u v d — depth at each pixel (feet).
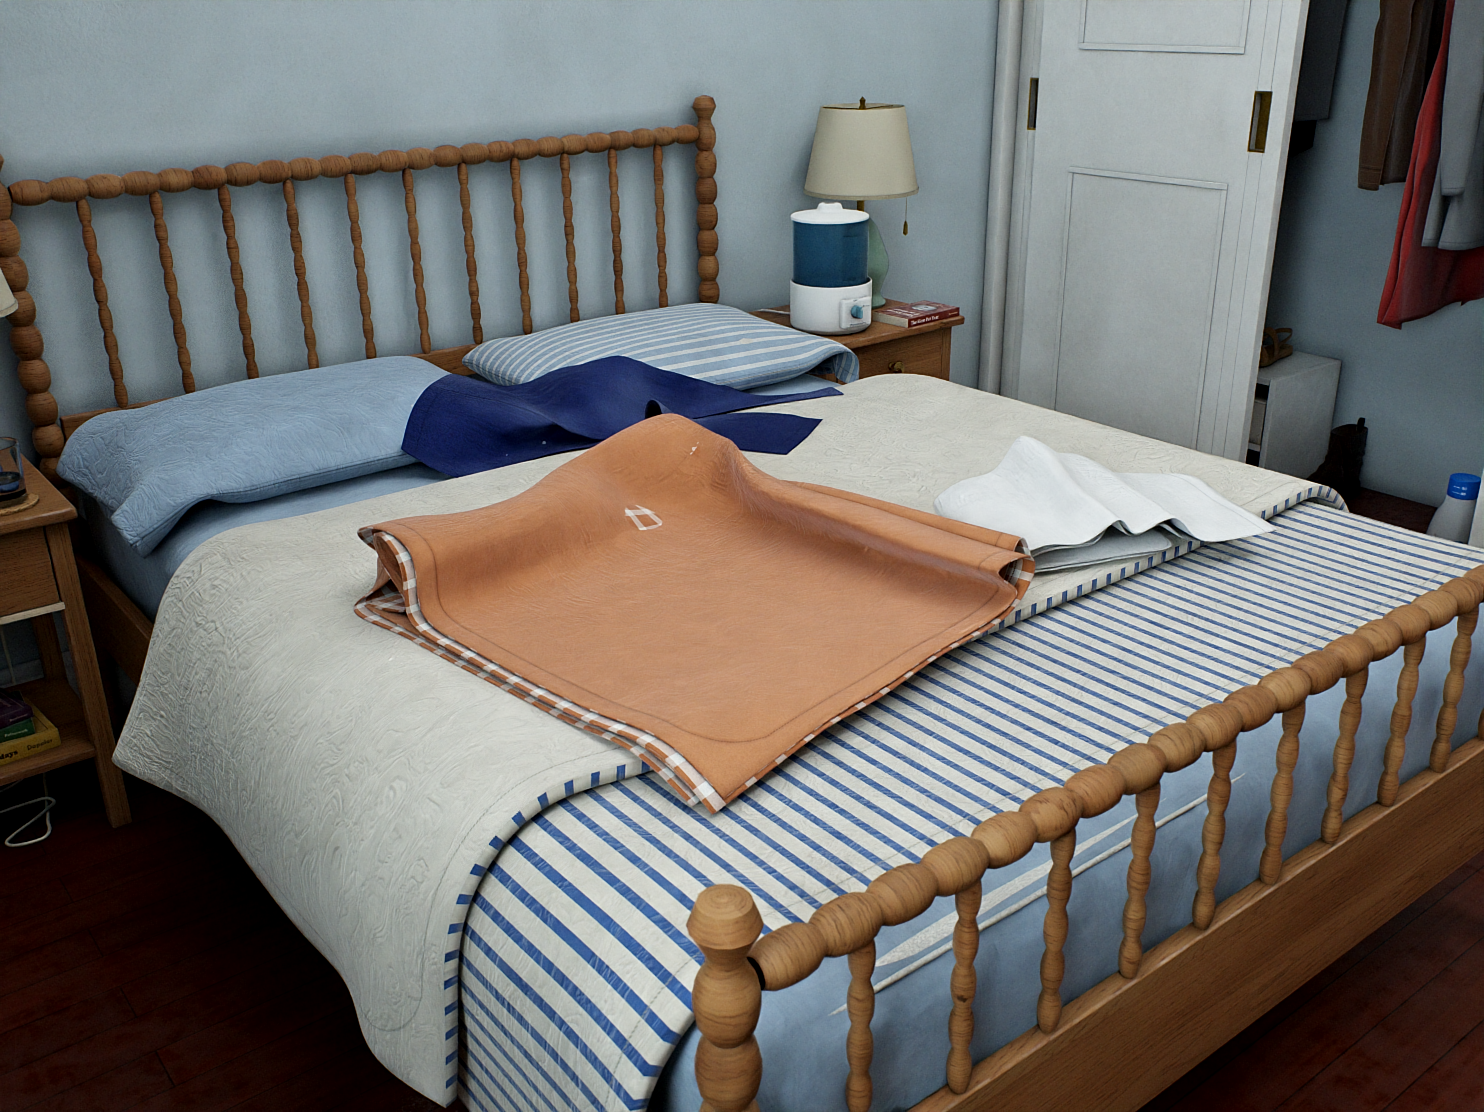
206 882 7.208
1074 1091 4.320
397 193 8.913
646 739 4.408
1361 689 4.770
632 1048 3.601
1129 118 10.992
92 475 7.439
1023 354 12.471
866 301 10.015
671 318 9.132
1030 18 11.670
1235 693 4.334
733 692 4.687
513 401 7.861
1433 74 9.562
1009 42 11.727
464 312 9.456
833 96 10.890
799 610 5.335
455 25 8.825
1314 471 12.518
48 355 7.922
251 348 8.459
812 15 10.533
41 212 7.686
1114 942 4.406
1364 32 11.444
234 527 6.849
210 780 5.693
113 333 7.969
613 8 9.478
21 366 7.705
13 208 7.597
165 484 6.761
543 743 4.500
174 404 7.513
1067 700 4.954
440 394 7.754
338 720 4.916
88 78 7.636
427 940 4.231
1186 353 11.116
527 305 9.556
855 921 3.334
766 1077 3.519
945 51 11.483
